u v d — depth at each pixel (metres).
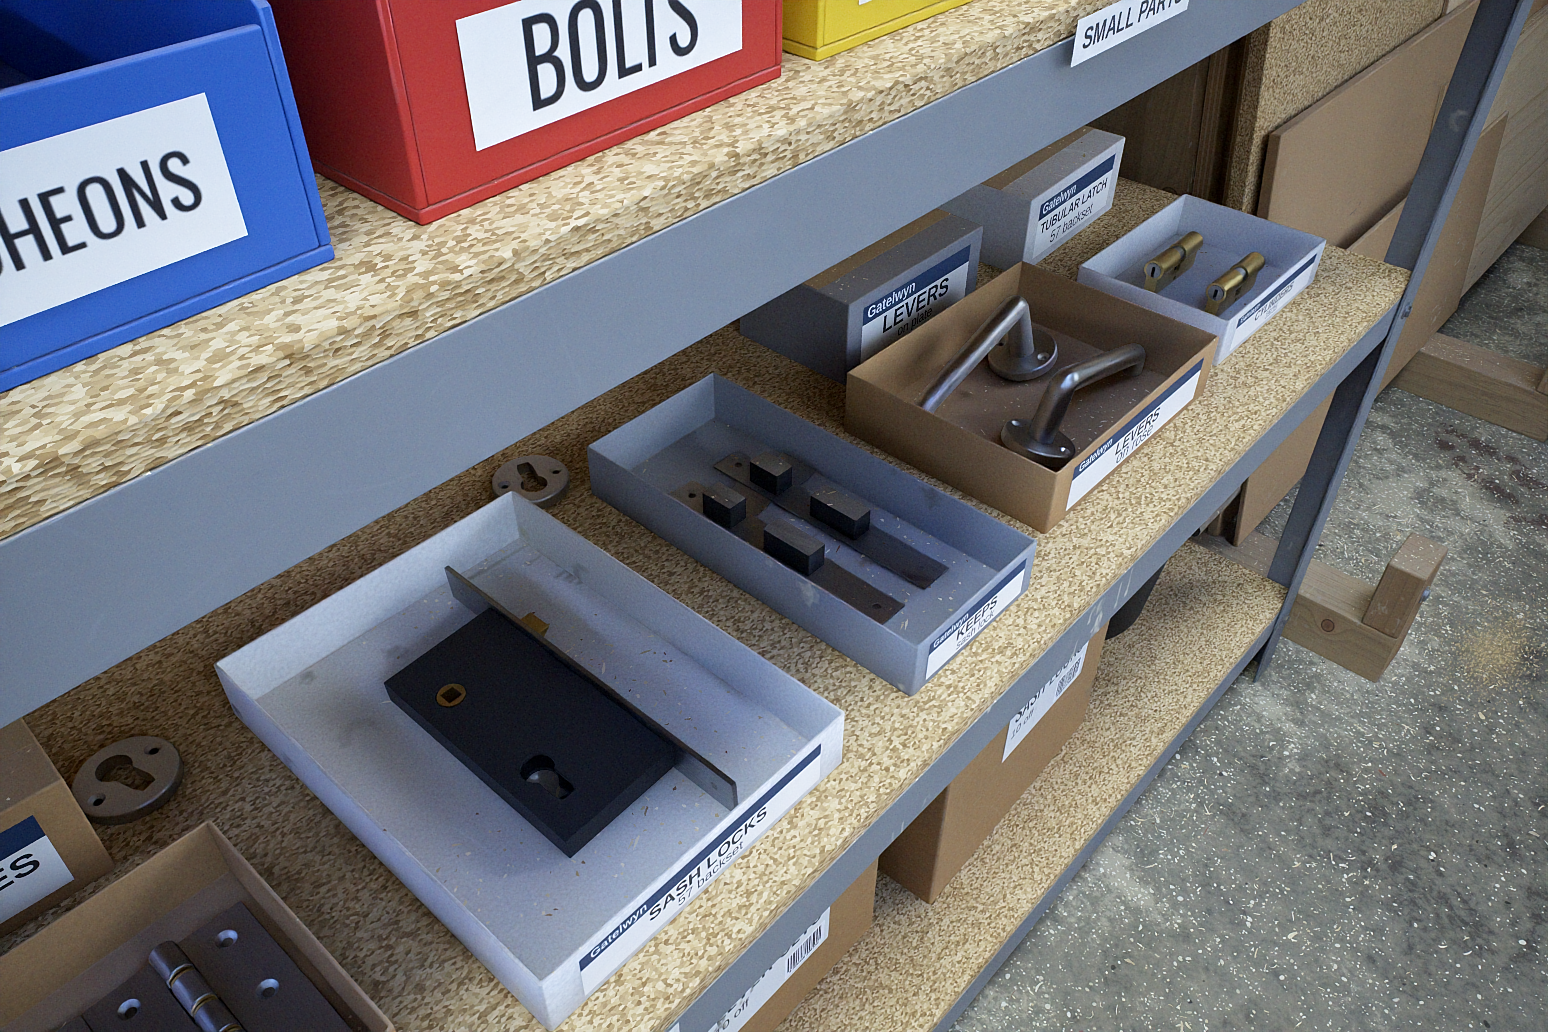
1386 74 1.313
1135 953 1.098
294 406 0.249
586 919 0.565
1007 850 1.041
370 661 0.690
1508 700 1.331
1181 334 0.890
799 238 0.353
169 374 0.235
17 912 0.558
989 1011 1.055
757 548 0.760
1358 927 1.119
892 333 0.927
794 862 0.591
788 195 0.340
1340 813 1.216
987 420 0.873
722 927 0.564
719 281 0.334
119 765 0.636
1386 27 1.314
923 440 0.813
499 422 0.294
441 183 0.282
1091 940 1.107
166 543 0.240
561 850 0.590
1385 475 1.638
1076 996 1.066
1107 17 0.424
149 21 0.271
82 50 0.306
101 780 0.628
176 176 0.236
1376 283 1.031
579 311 0.298
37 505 0.218
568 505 0.801
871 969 0.956
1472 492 1.610
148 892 0.553
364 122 0.277
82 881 0.576
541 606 0.725
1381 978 1.080
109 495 0.227
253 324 0.250
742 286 0.343
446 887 0.578
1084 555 0.764
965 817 0.967
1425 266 1.035
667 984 0.542
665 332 0.326
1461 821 1.209
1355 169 1.345
